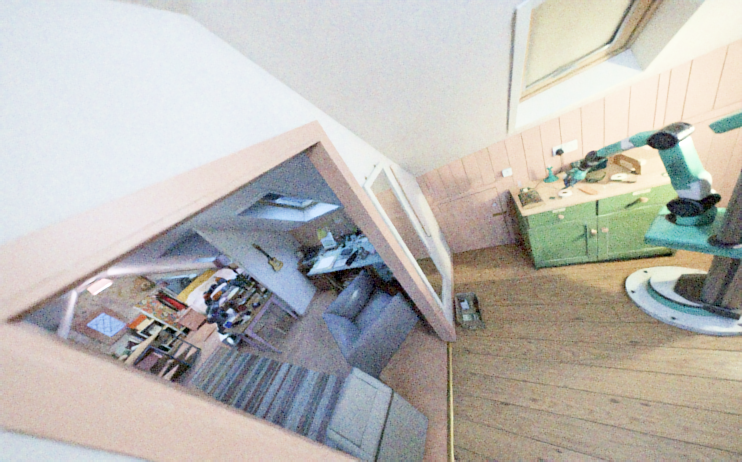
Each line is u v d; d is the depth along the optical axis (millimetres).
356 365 1507
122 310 5210
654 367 1134
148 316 5544
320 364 2420
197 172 490
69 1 398
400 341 1740
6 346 262
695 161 901
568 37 1098
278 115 773
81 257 325
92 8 422
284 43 698
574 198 1418
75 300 4204
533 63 1224
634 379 1139
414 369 1807
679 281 1235
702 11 857
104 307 4972
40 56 352
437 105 1135
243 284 5640
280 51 720
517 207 1815
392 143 1427
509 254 2187
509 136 1637
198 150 516
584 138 1509
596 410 1127
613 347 1273
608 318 1386
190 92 537
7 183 298
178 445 357
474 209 2146
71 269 316
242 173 582
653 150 1245
